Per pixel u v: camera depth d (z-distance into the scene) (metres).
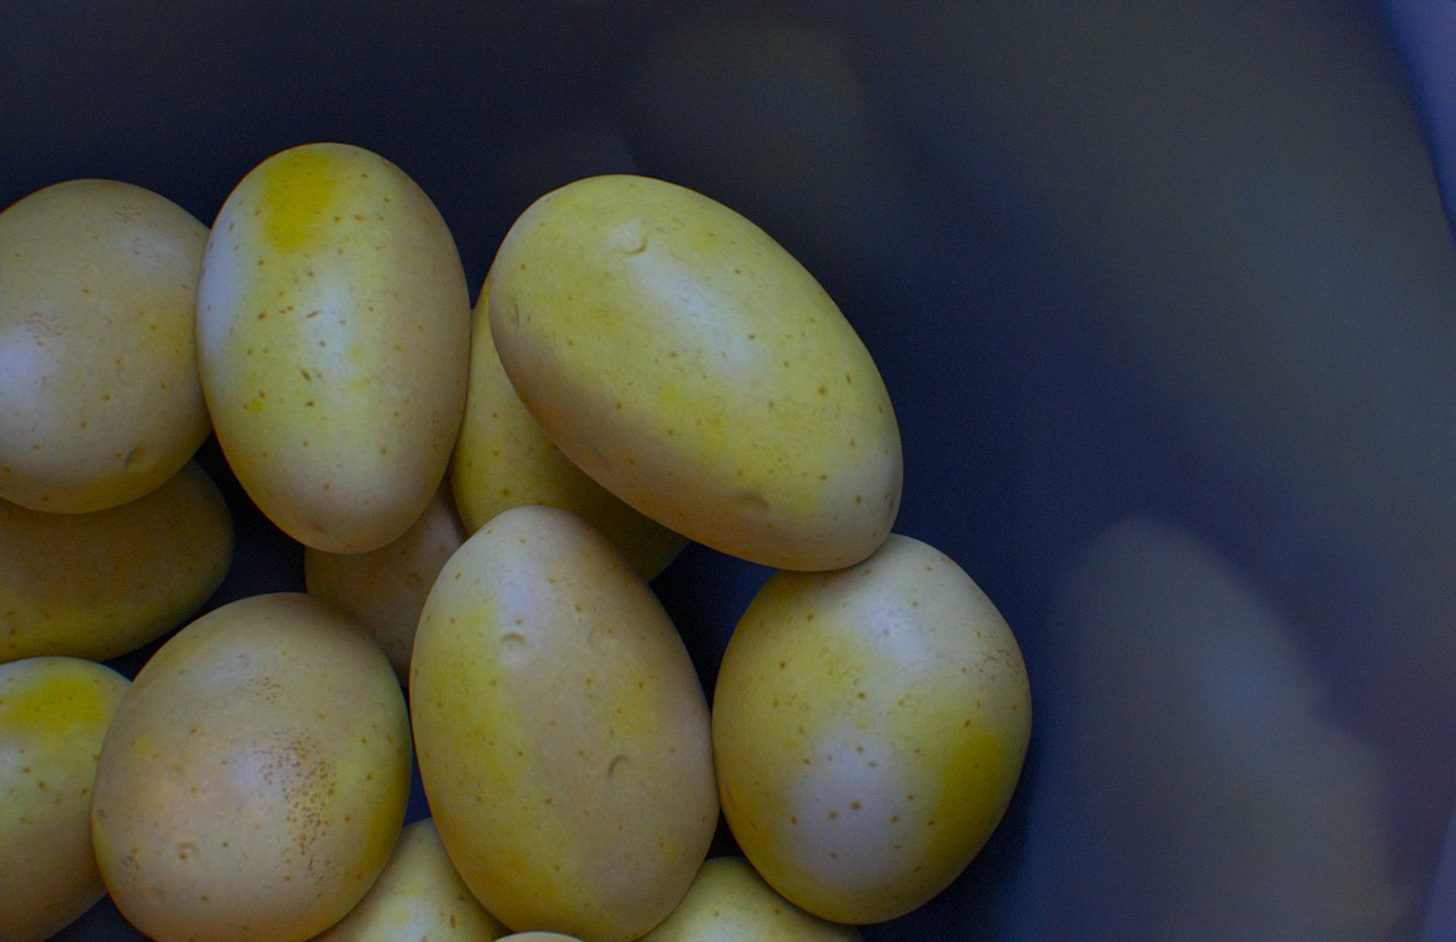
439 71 0.437
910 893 0.395
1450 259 0.257
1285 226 0.295
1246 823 0.294
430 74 0.439
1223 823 0.303
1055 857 0.380
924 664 0.371
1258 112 0.296
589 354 0.362
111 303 0.410
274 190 0.407
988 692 0.375
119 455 0.408
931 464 0.427
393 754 0.410
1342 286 0.282
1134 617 0.353
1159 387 0.337
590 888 0.390
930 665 0.371
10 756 0.415
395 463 0.394
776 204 0.424
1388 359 0.271
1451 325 0.256
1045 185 0.354
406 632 0.442
